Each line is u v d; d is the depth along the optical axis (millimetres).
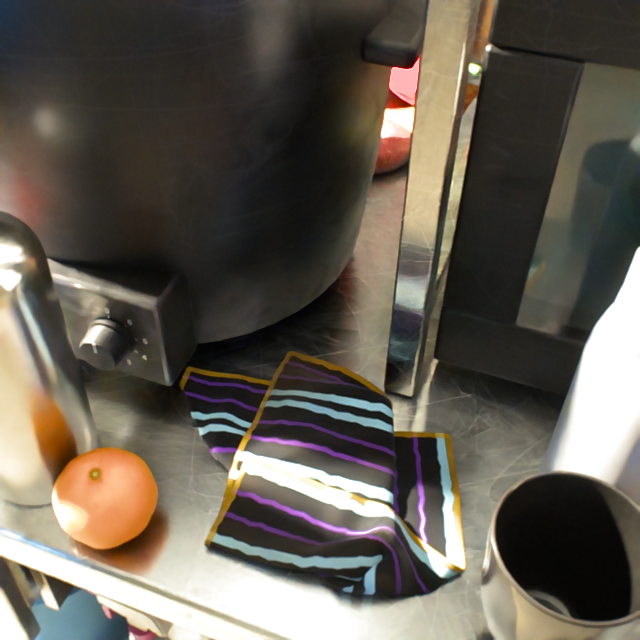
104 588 494
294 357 596
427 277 488
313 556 468
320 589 470
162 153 445
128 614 887
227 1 399
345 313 633
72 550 486
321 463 515
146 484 474
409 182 447
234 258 520
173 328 523
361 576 463
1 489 500
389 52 465
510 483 523
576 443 420
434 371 591
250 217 498
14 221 414
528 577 461
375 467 515
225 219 491
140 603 489
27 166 462
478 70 800
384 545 459
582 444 415
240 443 526
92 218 481
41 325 423
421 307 506
